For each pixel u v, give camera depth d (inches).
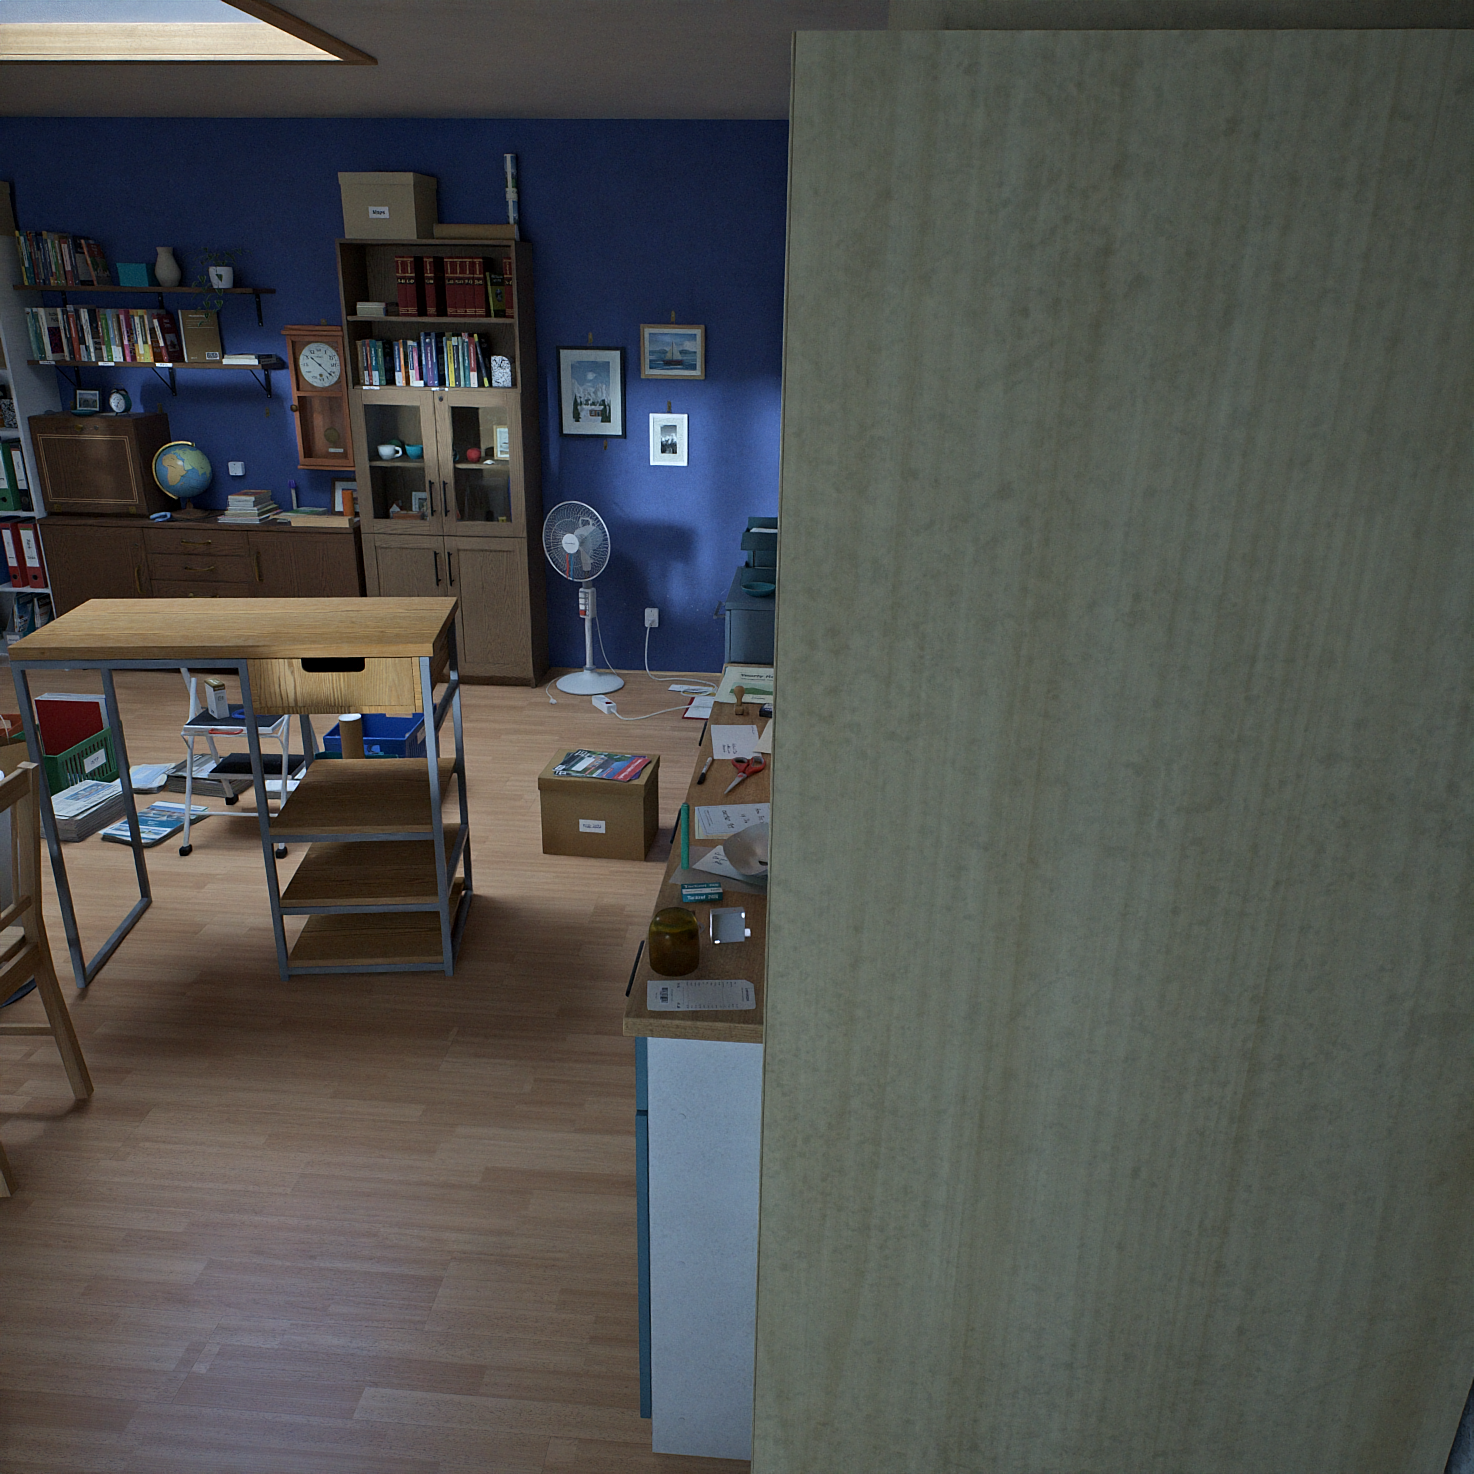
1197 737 20.17
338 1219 97.45
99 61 154.92
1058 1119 23.10
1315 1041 22.03
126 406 219.86
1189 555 19.11
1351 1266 23.75
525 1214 98.27
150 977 131.22
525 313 209.96
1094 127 17.10
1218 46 16.63
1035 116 17.11
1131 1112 22.90
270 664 117.98
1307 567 19.03
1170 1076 22.55
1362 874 20.79
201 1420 79.99
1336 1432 25.30
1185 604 19.39
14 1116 108.97
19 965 102.82
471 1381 83.14
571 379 219.45
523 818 172.24
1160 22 19.13
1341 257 17.43
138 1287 90.55
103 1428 79.33
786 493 19.29
